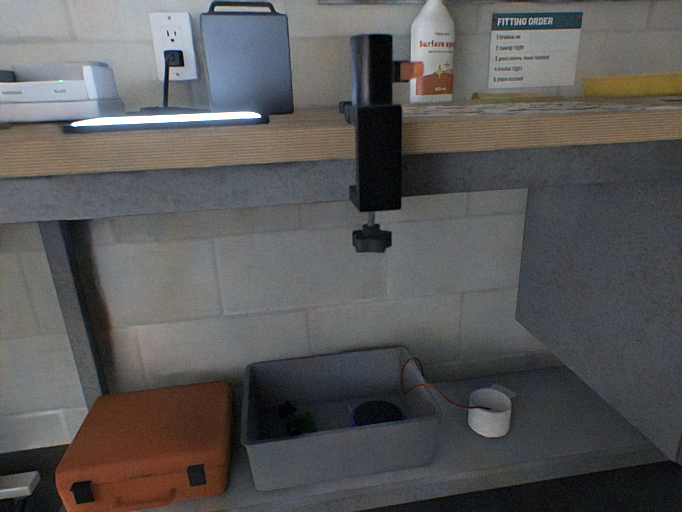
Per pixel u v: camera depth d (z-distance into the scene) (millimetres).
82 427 936
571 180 526
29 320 1044
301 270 1110
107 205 454
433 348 1244
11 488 1044
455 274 1181
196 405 989
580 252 911
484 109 603
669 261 705
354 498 911
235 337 1140
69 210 450
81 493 830
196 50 921
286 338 1163
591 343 902
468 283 1196
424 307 1198
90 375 1052
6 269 1000
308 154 432
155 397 1021
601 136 474
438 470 940
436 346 1243
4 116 626
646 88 875
